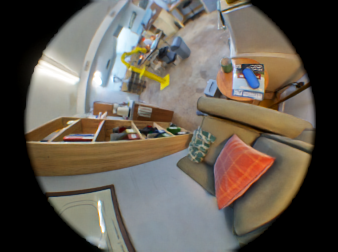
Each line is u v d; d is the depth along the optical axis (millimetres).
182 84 1411
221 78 422
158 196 348
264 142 206
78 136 302
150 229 145
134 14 990
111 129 816
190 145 725
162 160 744
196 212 257
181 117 1410
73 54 418
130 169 505
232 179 209
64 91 537
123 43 2598
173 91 1616
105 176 347
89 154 289
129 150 487
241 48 239
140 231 124
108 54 2158
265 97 428
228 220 166
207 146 587
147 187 397
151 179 475
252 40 144
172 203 314
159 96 2074
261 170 124
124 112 971
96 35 656
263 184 102
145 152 598
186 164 584
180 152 991
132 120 1007
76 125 427
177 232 143
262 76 208
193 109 1210
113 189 281
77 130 444
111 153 394
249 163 172
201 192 412
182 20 1151
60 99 483
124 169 482
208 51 915
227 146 372
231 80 369
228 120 495
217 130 536
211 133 579
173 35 1734
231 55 339
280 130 140
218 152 527
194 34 1083
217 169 363
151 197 330
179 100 1465
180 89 1452
